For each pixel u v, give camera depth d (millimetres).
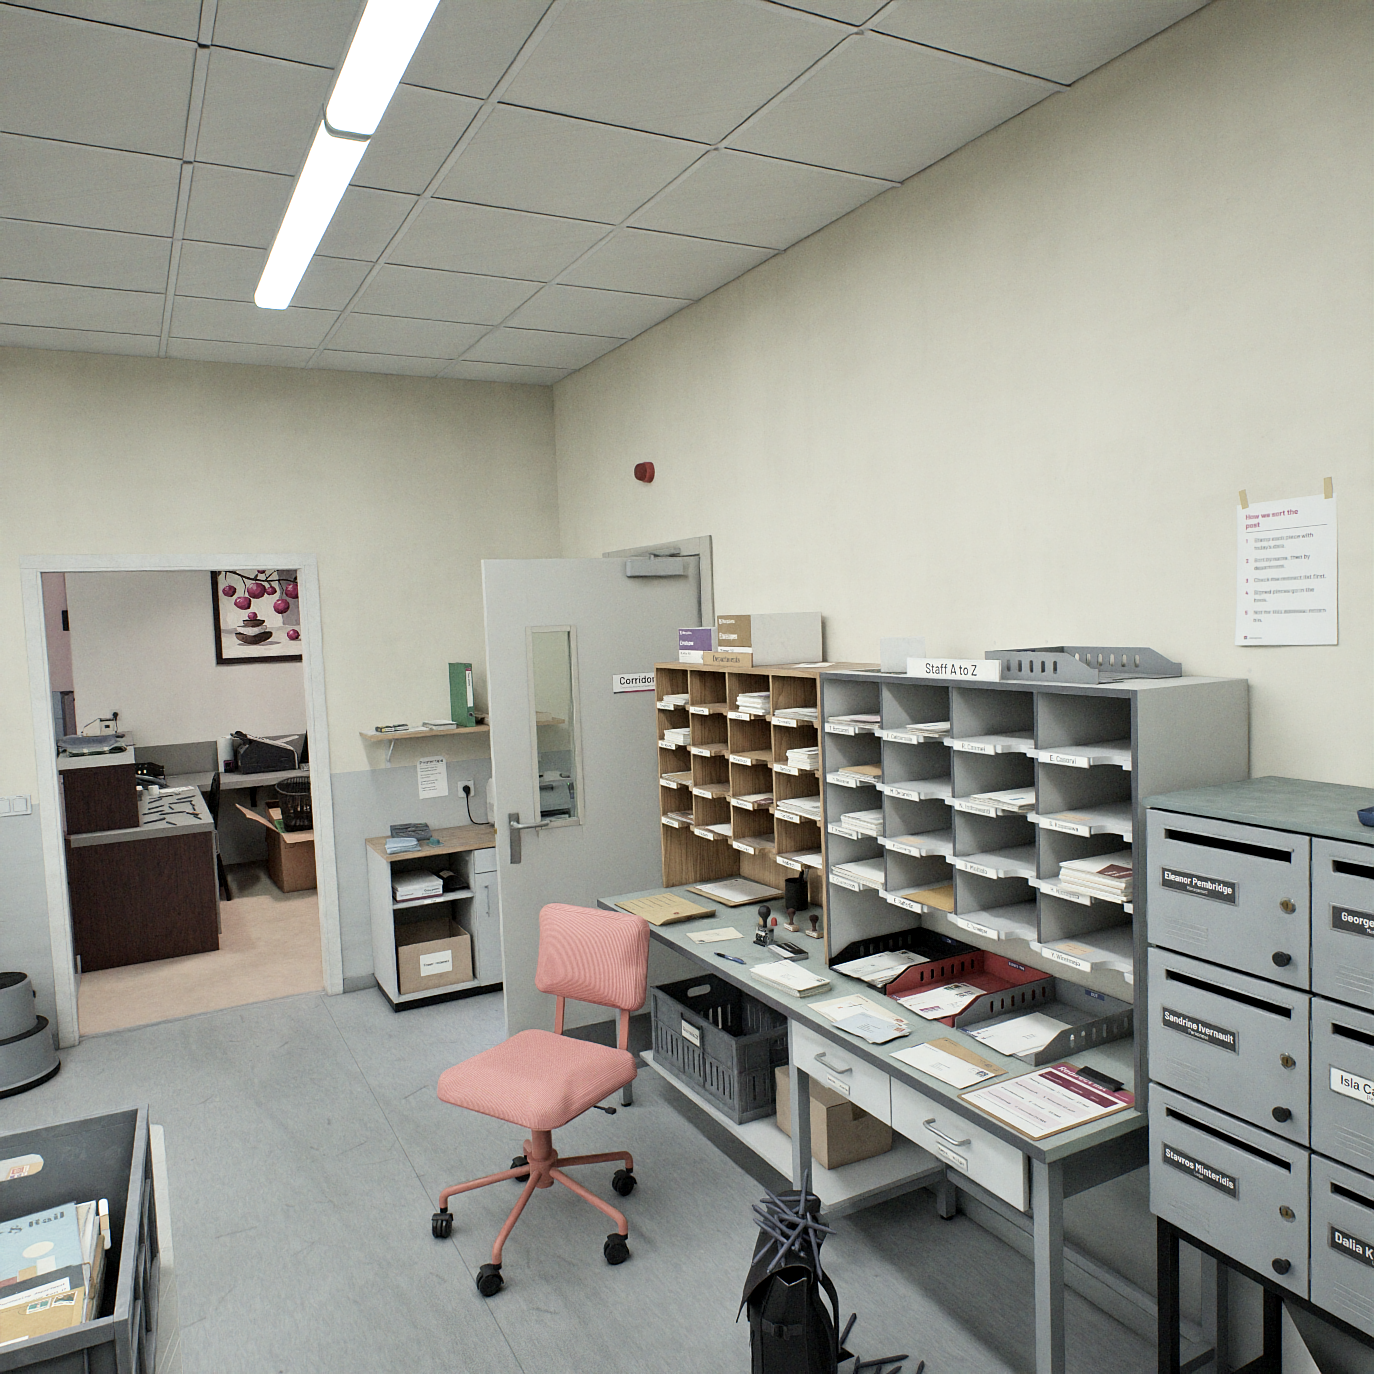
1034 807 2386
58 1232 1553
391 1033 4711
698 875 4084
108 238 3297
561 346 4824
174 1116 3986
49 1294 1404
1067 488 2645
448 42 2253
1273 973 1811
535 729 4049
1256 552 2215
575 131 2690
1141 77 2383
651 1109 3896
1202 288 2286
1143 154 2391
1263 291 2166
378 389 5214
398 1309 2816
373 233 3339
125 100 2446
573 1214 3231
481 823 5503
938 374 3027
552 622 4063
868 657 3400
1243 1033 1869
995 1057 2421
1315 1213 1774
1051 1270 2071
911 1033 2574
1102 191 2495
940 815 2895
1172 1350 2080
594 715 4156
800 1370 2218
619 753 4210
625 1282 2893
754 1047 3413
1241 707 2230
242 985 5420
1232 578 2269
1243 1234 1895
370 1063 4398
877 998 2811
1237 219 2205
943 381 3011
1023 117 2690
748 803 3414
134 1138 1708
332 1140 3753
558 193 3079
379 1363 2613
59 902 4653
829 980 2876
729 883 4009
